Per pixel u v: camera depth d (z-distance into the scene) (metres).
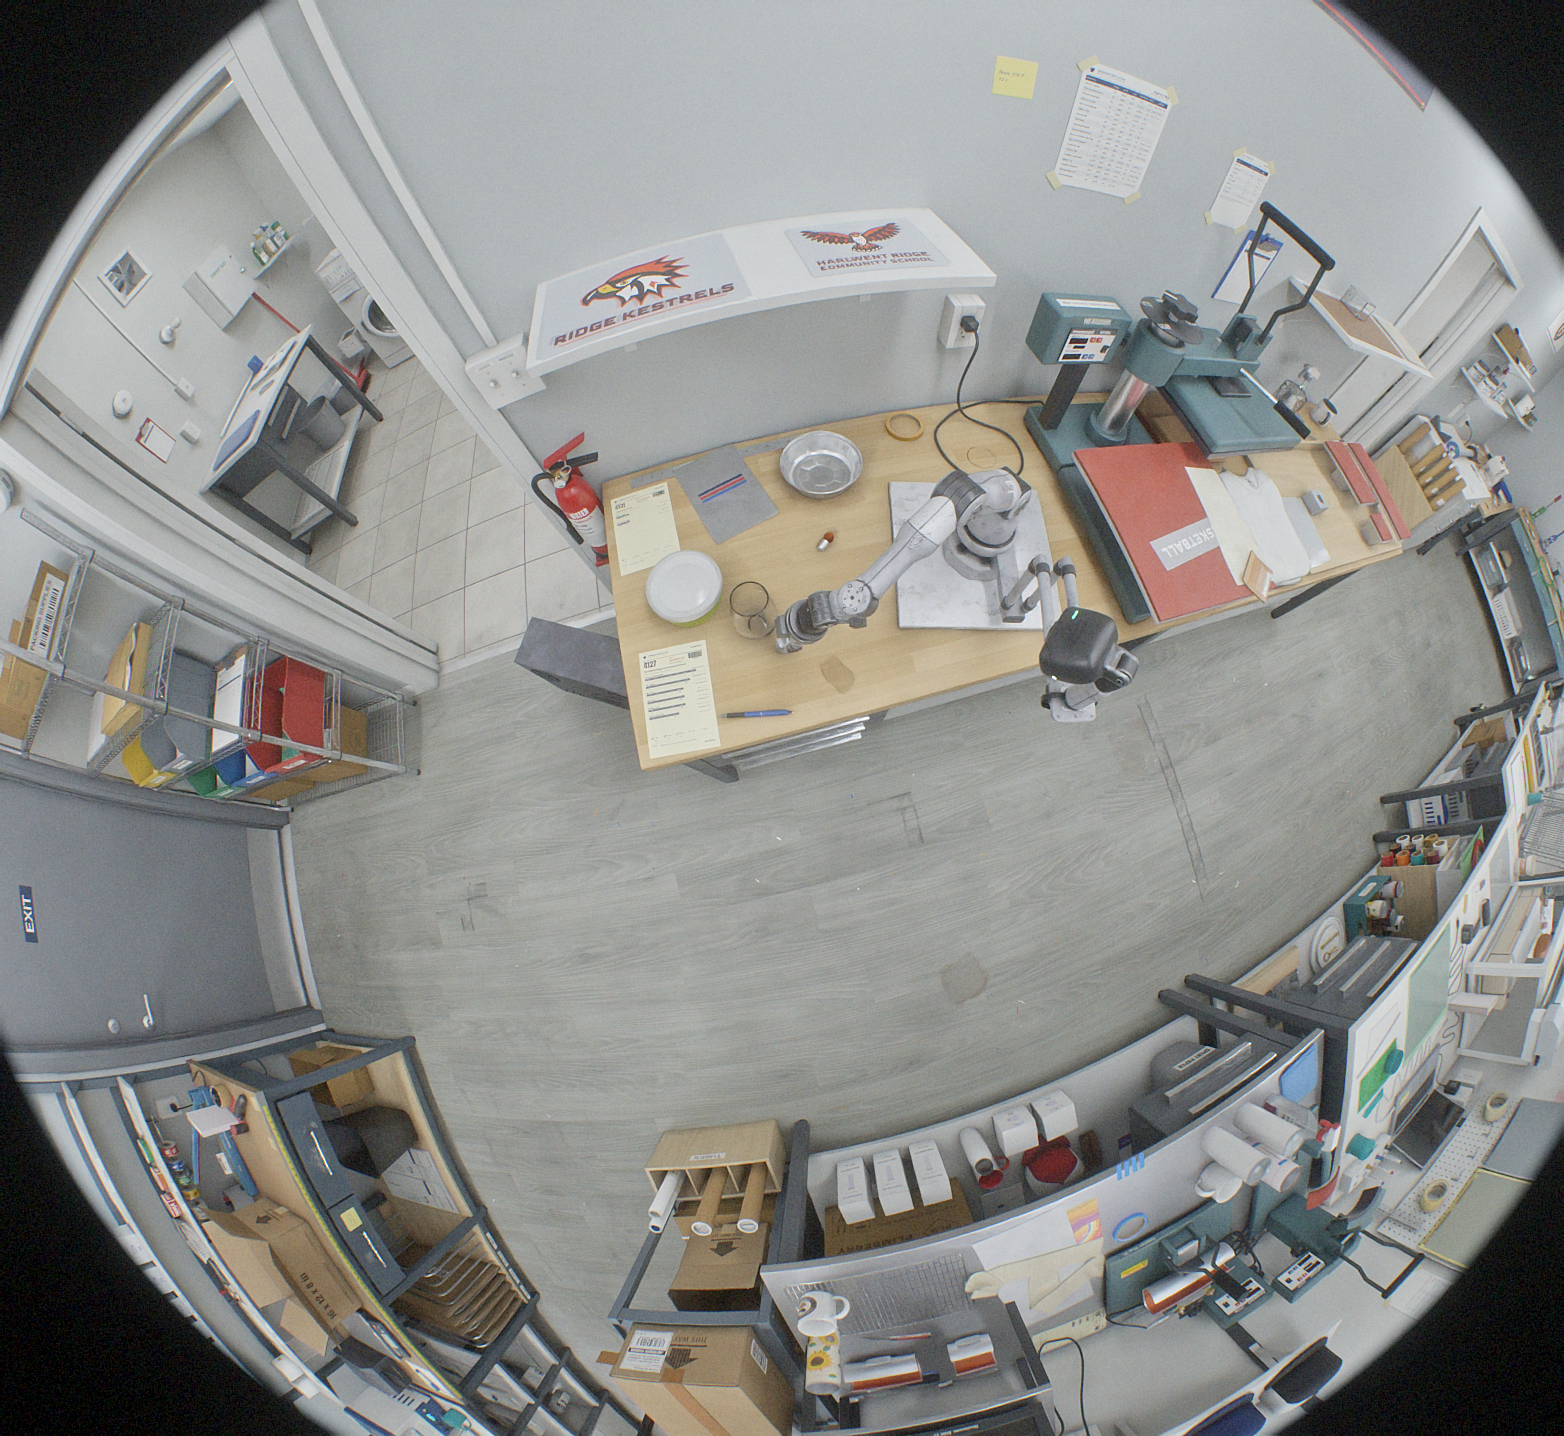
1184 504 0.886
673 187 0.522
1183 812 1.630
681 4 0.223
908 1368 0.481
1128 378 0.845
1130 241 0.681
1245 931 1.484
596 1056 1.497
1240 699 1.725
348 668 1.481
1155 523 0.875
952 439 1.119
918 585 1.006
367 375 2.461
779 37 0.301
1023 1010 1.493
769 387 1.011
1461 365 0.702
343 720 1.559
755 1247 0.970
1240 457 1.109
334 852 1.700
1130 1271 0.544
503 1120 1.409
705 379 0.943
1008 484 0.721
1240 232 0.585
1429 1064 0.475
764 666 0.993
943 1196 0.978
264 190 0.887
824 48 0.326
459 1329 0.621
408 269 0.471
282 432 1.477
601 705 1.821
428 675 1.811
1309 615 1.806
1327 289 0.664
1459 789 1.014
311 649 1.274
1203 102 0.297
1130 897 1.568
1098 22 0.211
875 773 1.726
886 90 0.402
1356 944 0.904
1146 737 1.710
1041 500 1.070
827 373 1.007
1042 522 1.036
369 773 1.646
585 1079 1.472
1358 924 1.229
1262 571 0.839
